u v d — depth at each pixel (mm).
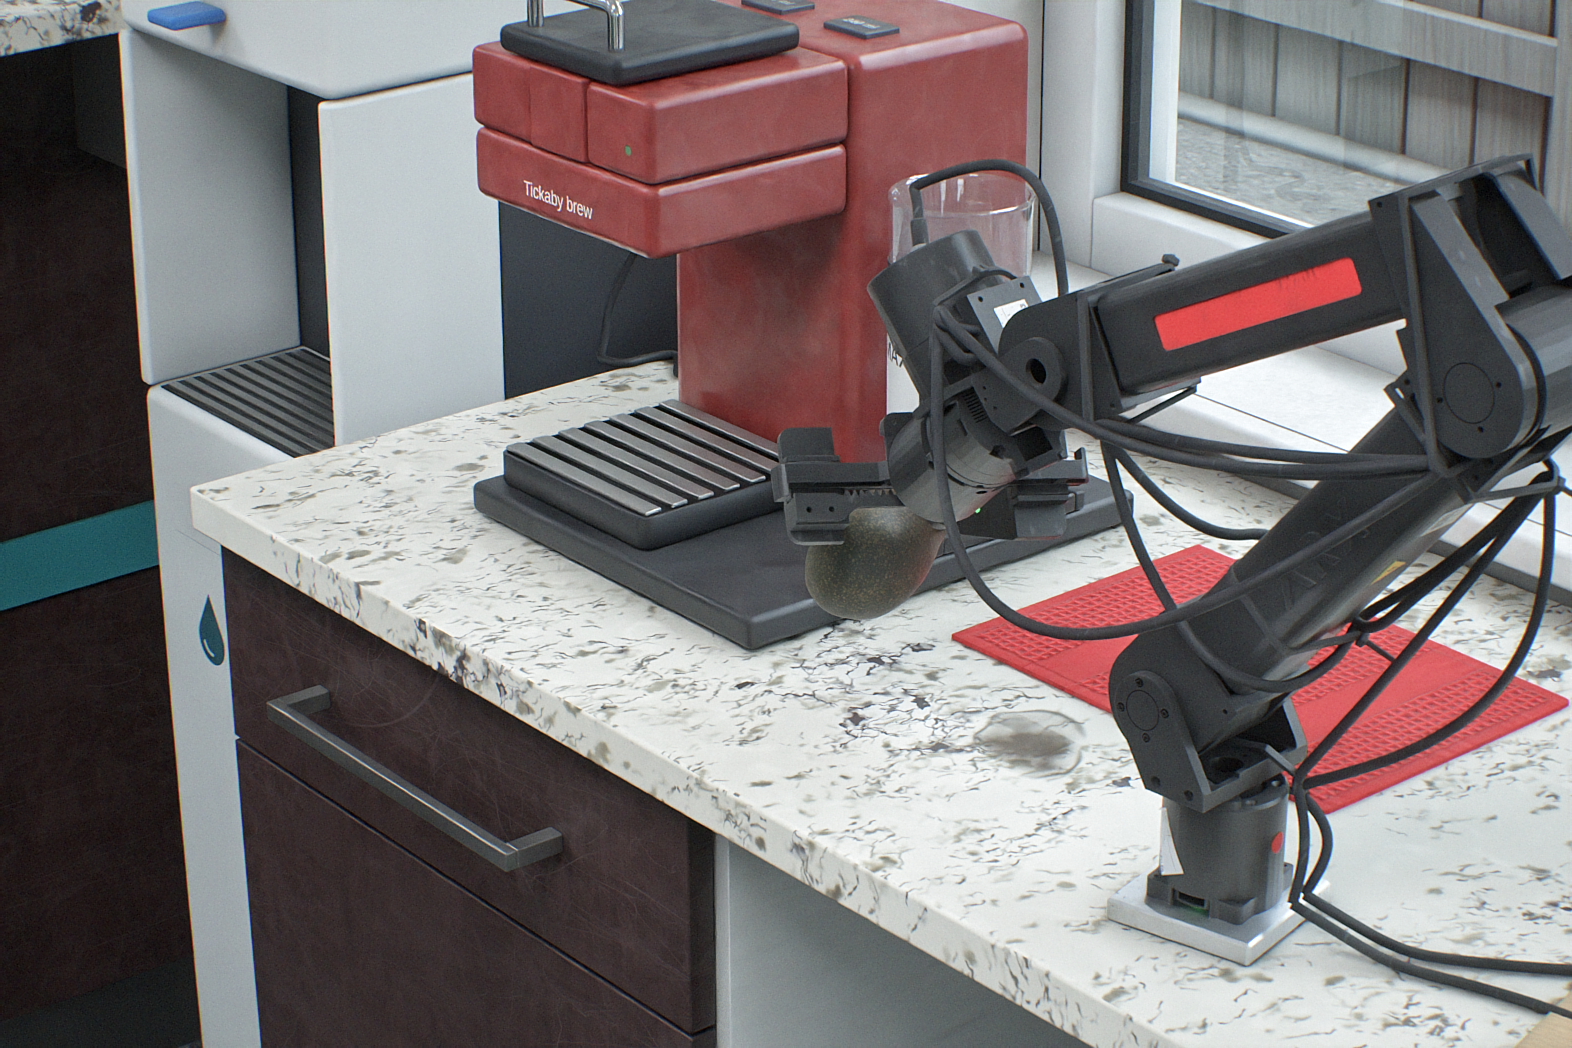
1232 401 2175
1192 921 1599
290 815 2191
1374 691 1547
